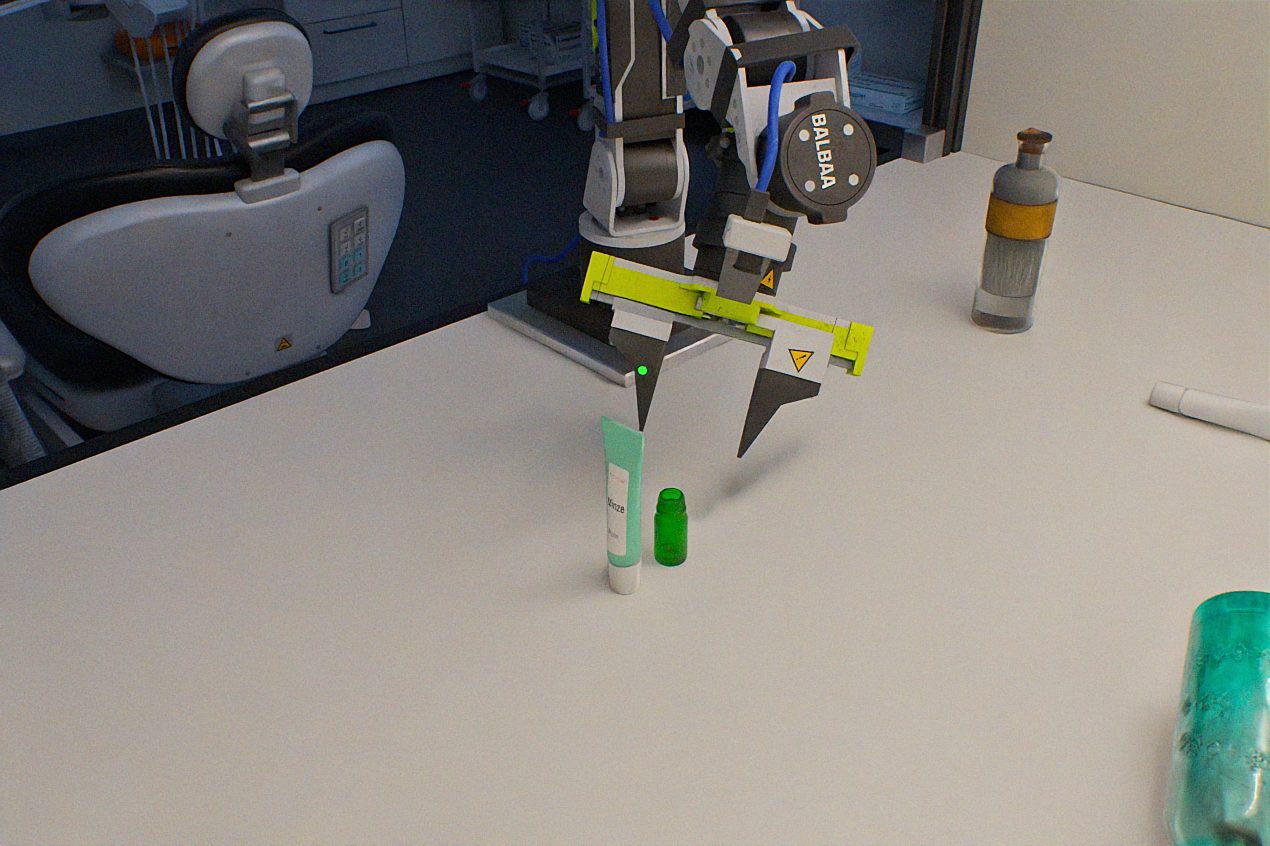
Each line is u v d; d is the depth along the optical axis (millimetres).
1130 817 541
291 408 893
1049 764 569
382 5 4884
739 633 657
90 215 1425
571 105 4855
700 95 699
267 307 1619
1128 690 613
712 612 674
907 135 1397
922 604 677
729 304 683
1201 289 1063
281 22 1398
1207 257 1129
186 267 1500
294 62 1436
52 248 1431
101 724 602
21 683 630
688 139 4404
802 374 696
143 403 1899
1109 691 613
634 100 882
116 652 651
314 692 621
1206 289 1063
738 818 543
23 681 632
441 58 5196
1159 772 564
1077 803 548
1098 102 1282
